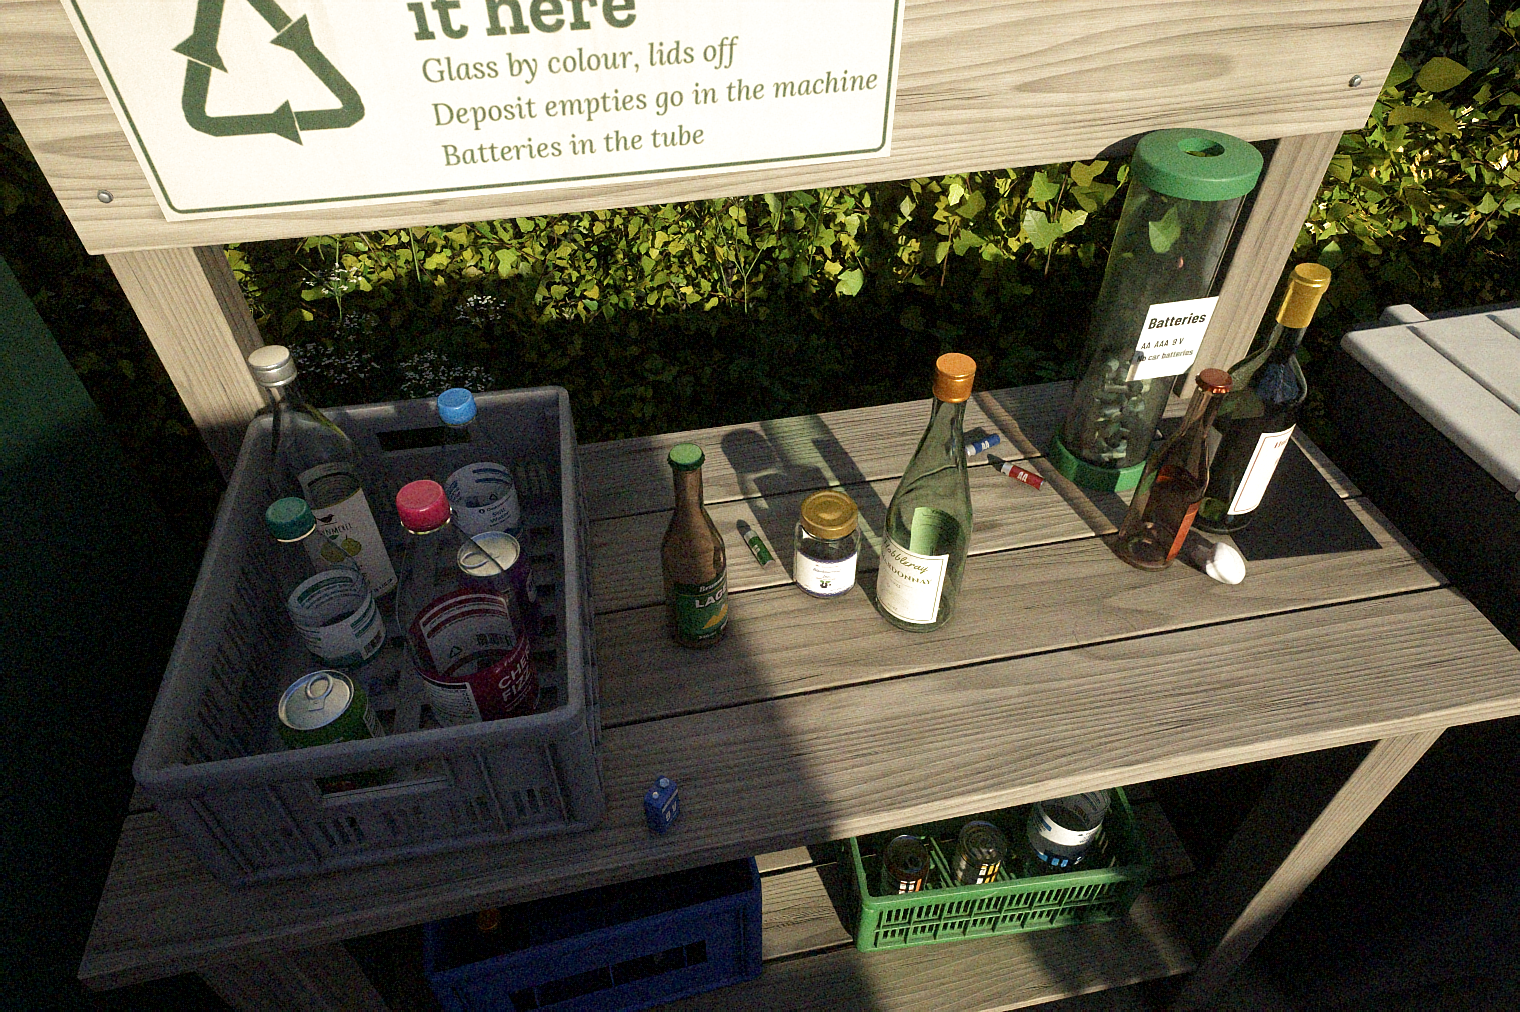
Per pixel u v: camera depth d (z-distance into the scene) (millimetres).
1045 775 839
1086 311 2138
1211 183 845
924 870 1349
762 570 1013
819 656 932
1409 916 1228
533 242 1986
